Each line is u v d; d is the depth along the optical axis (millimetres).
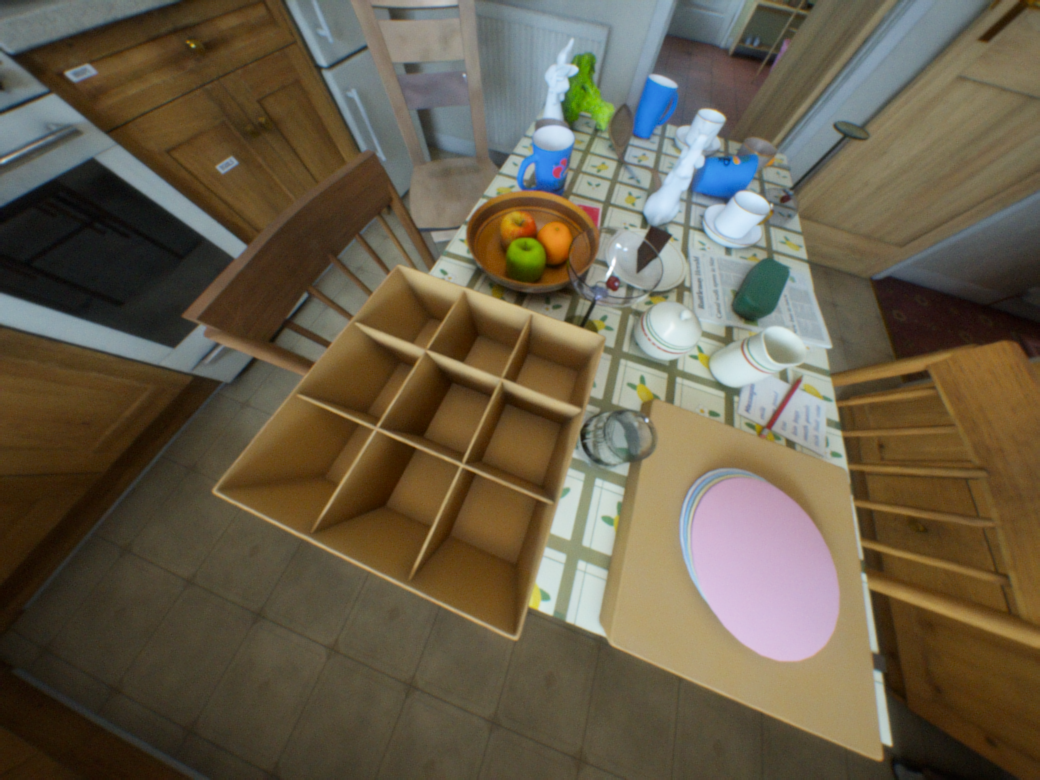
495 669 772
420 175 1030
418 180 1016
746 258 528
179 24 654
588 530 308
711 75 2868
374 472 249
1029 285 1431
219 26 720
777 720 760
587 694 761
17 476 642
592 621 273
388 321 320
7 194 512
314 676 740
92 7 525
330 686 733
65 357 658
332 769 668
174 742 666
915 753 742
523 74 1313
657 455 317
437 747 698
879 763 730
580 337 296
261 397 1063
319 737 691
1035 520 267
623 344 423
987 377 323
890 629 838
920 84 921
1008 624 256
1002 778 726
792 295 485
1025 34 766
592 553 300
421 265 1414
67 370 668
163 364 822
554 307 443
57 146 522
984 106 917
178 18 650
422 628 800
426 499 308
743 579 256
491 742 709
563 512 315
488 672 768
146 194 682
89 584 785
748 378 357
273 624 780
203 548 845
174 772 635
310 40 916
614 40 1167
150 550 832
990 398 318
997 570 675
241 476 212
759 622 242
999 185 1073
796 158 1314
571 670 782
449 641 792
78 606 762
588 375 287
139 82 633
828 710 229
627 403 379
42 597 764
